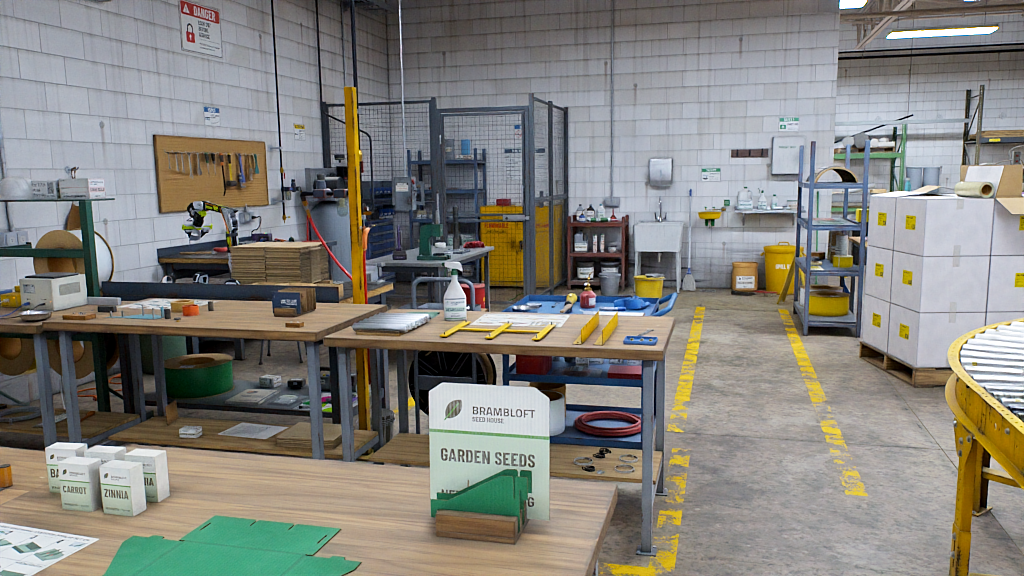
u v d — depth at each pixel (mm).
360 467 1972
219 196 7749
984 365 2882
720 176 10622
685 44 10489
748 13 10243
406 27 11392
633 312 4321
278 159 8800
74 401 3960
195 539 1584
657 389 3853
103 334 4865
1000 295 5679
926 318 5712
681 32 10479
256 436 4197
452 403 1650
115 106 6445
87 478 1718
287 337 3531
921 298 5691
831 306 7838
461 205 11579
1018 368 2838
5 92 5463
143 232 6790
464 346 3329
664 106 10671
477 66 11220
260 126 8446
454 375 4506
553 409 4318
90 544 1575
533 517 1633
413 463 3804
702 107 10552
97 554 1533
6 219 5495
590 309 4436
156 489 1770
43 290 4267
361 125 10766
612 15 10642
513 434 1624
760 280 10694
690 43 10472
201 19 7457
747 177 10541
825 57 10095
